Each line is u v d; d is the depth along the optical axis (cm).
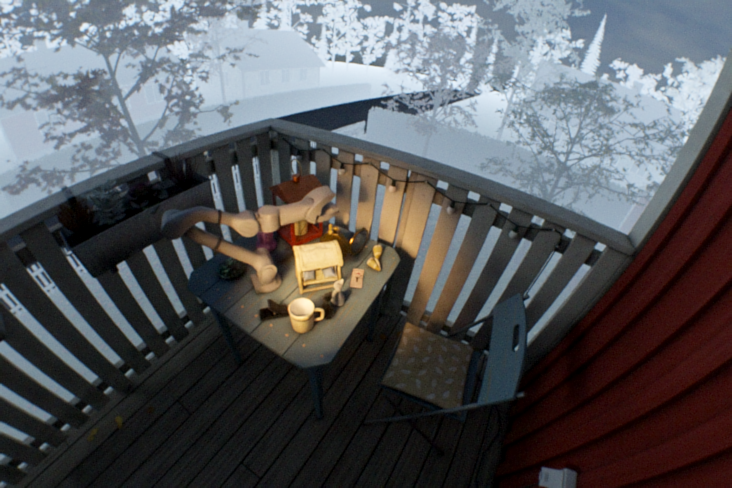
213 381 132.4
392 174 124.3
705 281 46.1
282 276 106.4
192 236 74.0
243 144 134.2
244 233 81.0
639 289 76.0
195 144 112.1
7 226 54.0
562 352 112.0
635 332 69.6
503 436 124.4
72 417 86.1
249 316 89.6
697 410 36.0
